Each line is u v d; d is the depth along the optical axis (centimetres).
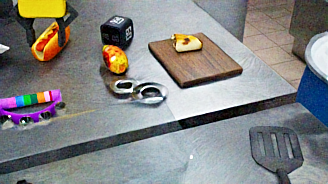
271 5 353.4
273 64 271.2
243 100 82.3
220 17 212.1
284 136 73.0
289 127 75.1
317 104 122.7
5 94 84.7
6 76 90.5
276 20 328.0
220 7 208.8
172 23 113.0
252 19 330.3
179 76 87.2
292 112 78.8
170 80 88.7
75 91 85.5
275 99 83.8
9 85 87.5
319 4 241.4
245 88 85.9
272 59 276.5
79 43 103.5
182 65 91.1
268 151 69.3
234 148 70.5
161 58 94.1
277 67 267.7
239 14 218.5
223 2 207.8
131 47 101.5
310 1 248.2
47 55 93.6
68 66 94.0
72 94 84.5
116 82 85.9
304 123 76.0
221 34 107.0
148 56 97.7
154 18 115.9
